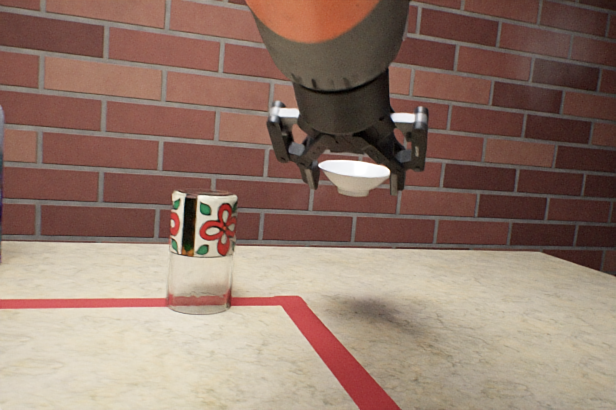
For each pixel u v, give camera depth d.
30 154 0.954
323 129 0.409
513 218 1.312
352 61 0.331
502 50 1.232
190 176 1.049
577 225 1.380
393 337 0.503
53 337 0.436
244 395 0.367
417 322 0.552
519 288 0.733
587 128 1.343
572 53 1.295
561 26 1.273
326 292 0.632
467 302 0.642
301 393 0.377
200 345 0.445
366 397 0.378
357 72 0.343
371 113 0.399
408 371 0.429
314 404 0.363
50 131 0.959
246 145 1.075
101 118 0.983
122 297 0.550
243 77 1.054
